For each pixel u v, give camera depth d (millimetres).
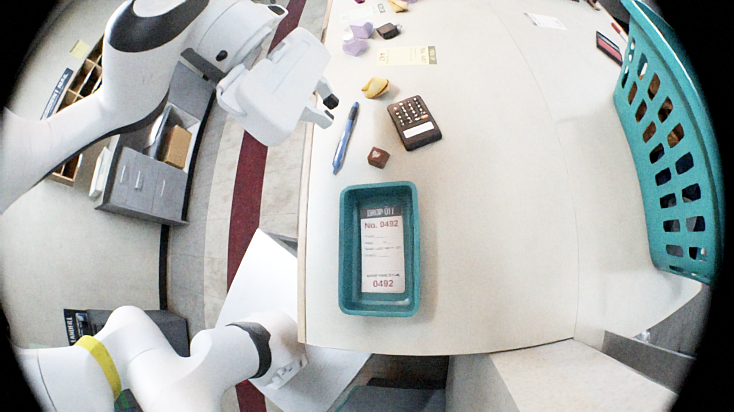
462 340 289
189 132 1898
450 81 366
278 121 207
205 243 1719
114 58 85
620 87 194
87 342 117
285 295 525
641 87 124
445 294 311
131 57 96
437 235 330
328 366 462
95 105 123
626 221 217
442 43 386
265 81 207
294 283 523
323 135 421
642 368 75
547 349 228
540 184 291
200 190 1864
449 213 330
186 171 1830
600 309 214
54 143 77
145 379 154
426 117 357
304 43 273
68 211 840
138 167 1309
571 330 230
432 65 383
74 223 902
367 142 391
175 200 1697
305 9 2045
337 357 461
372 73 418
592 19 254
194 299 1672
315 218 393
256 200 1610
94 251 1096
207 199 1803
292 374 473
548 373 165
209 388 215
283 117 213
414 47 402
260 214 1575
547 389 136
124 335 181
